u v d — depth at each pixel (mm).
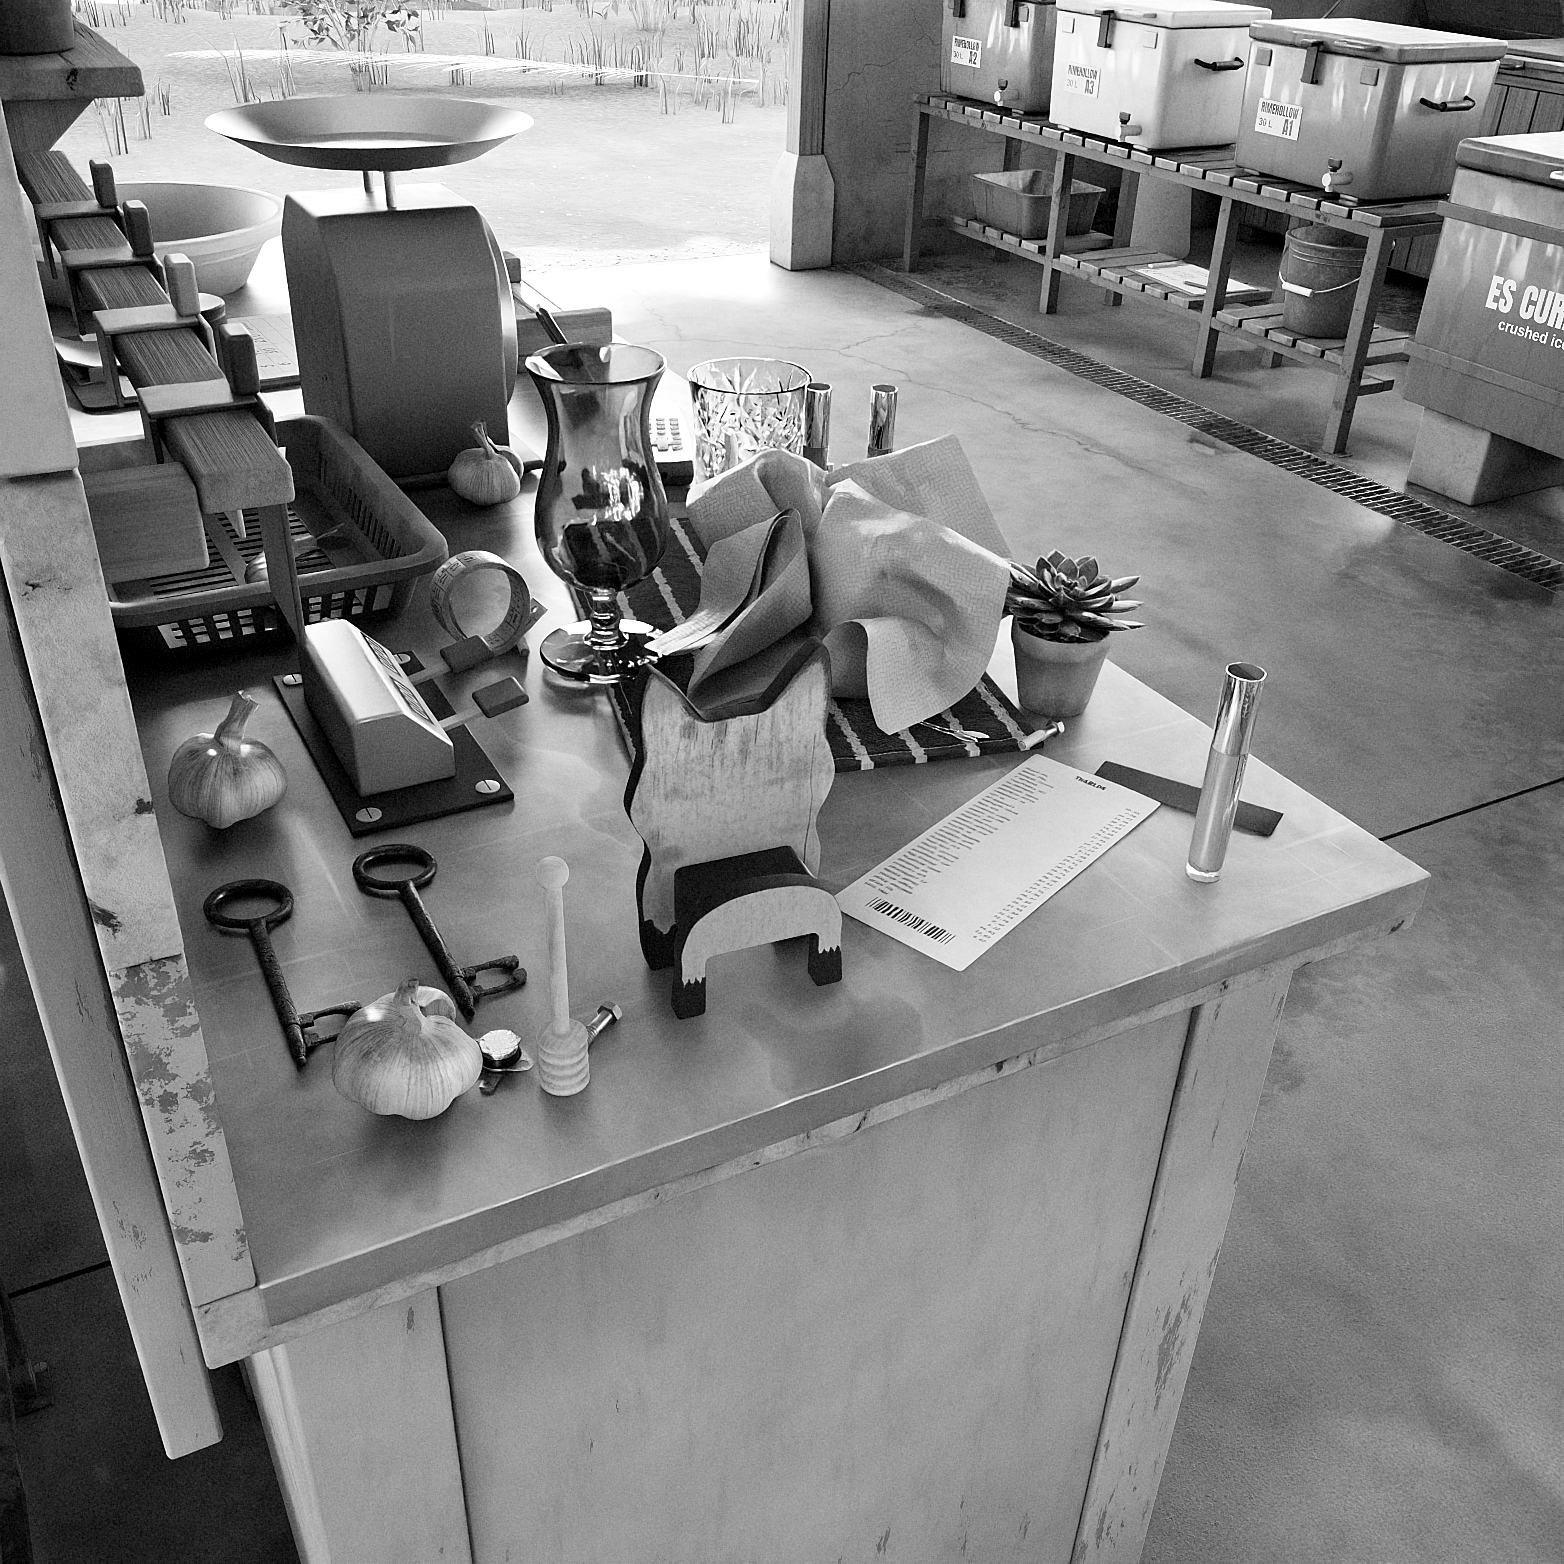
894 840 786
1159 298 4343
